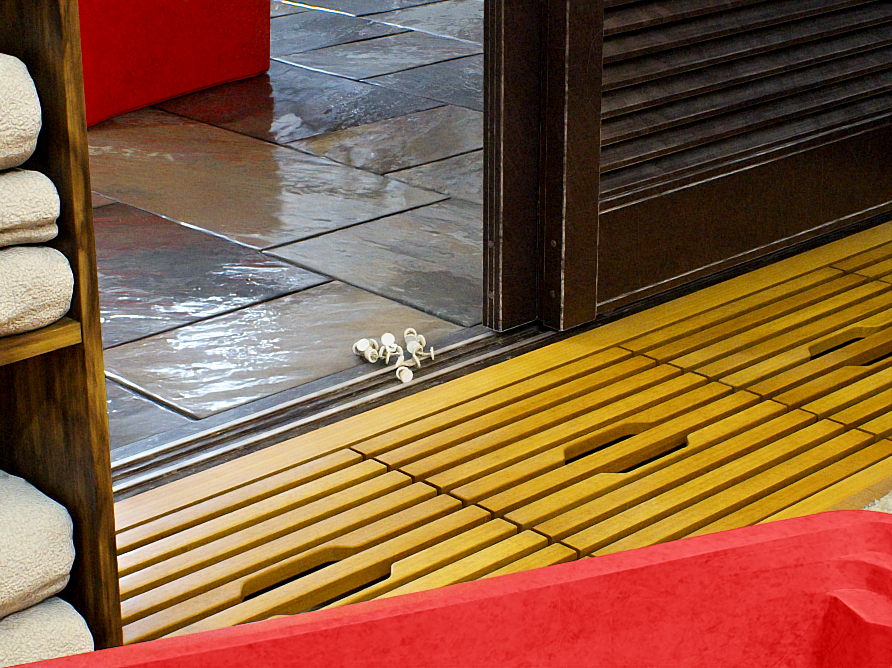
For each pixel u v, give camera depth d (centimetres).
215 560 168.1
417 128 305.4
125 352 214.0
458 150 293.3
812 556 96.8
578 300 217.7
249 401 200.8
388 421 195.5
